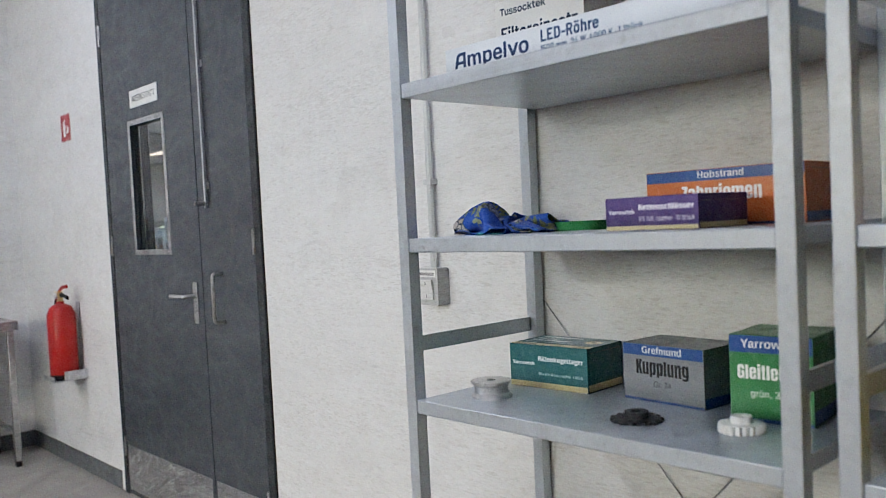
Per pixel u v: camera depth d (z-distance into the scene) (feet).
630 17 4.856
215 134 11.016
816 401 4.758
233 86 10.586
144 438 13.414
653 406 5.500
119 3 13.010
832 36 3.753
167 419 12.718
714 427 4.894
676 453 4.500
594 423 5.128
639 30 4.496
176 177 11.947
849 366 3.794
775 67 3.955
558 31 5.250
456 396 6.125
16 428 15.996
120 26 13.039
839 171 3.770
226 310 11.113
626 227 4.948
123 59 13.038
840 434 3.844
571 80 5.558
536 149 6.990
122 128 13.243
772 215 4.961
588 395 5.936
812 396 4.739
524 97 6.229
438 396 6.157
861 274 3.784
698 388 5.325
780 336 4.024
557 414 5.410
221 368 11.325
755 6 4.014
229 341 11.108
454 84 5.572
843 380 3.818
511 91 5.906
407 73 6.027
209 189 11.239
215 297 11.051
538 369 6.275
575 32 5.154
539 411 5.519
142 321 13.166
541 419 5.297
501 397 5.929
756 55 4.980
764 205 4.992
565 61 4.885
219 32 10.758
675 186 5.403
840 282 3.799
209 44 10.974
